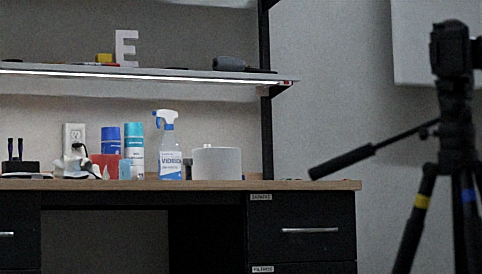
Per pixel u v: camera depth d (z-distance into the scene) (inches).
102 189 147.44
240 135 182.98
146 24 179.47
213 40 183.52
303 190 159.86
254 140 183.81
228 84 178.99
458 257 82.52
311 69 189.66
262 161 181.89
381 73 194.82
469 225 79.60
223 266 160.46
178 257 171.81
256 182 155.95
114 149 168.44
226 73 171.85
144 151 176.36
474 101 201.57
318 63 190.33
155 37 179.74
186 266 169.56
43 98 171.40
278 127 185.79
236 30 185.34
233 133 182.56
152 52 179.19
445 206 196.13
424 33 189.59
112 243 172.30
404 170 193.90
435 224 194.83
